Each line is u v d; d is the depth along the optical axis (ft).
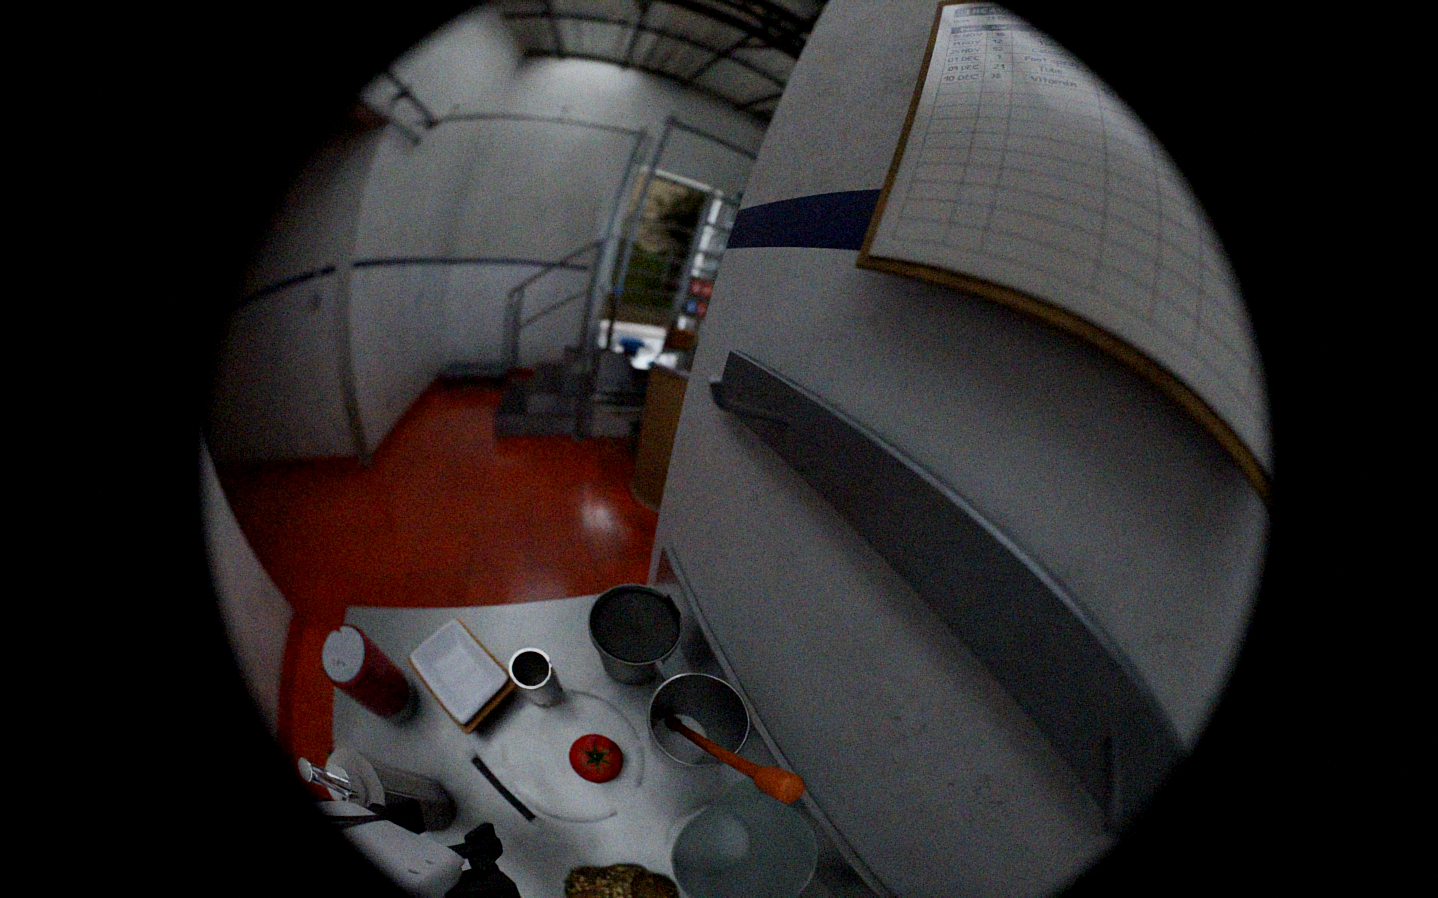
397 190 1.938
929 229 0.318
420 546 3.375
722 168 8.711
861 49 0.270
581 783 0.641
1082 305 0.171
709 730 0.934
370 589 2.295
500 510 4.783
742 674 0.931
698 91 5.932
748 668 0.899
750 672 0.889
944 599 0.371
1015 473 0.322
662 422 5.380
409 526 3.516
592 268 7.686
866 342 0.528
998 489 0.345
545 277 8.626
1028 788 0.173
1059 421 0.263
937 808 0.300
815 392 0.650
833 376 0.604
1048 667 0.217
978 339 0.351
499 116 2.132
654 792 0.700
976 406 0.368
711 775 0.814
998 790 0.219
